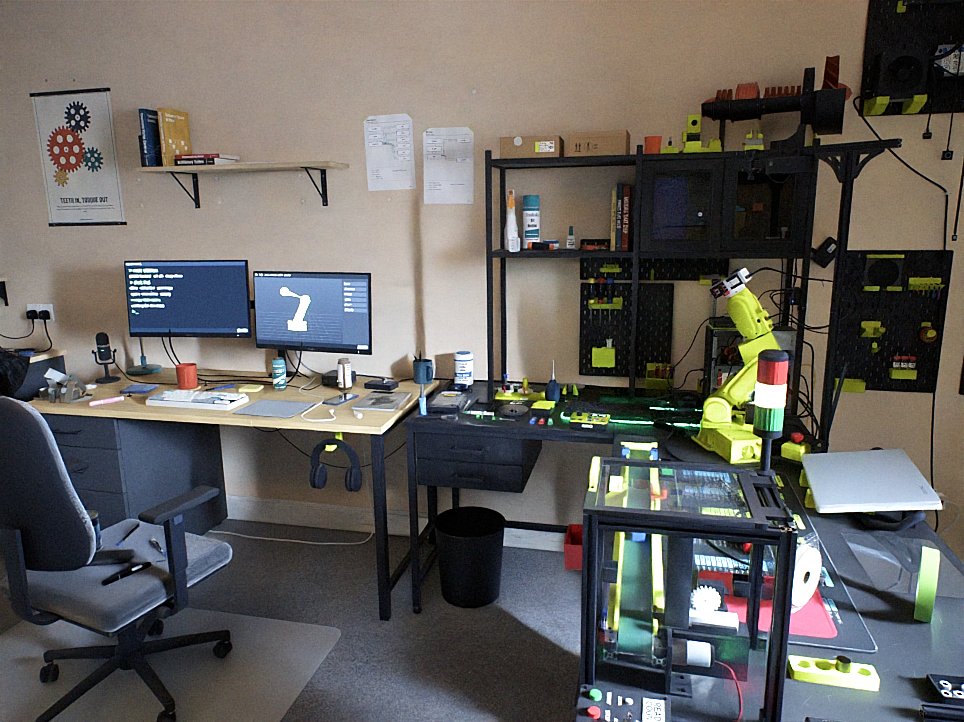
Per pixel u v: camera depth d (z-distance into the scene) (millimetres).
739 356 2507
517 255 2502
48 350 3397
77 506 1746
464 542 2510
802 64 2428
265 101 2918
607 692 956
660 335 2723
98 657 2173
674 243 2368
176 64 2977
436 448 2413
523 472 2383
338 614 2564
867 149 1707
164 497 2903
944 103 2343
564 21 2580
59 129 3173
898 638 1150
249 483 3337
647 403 2529
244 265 2822
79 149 3170
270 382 2958
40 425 1673
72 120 3148
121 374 3169
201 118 3002
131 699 2129
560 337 2832
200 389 2872
